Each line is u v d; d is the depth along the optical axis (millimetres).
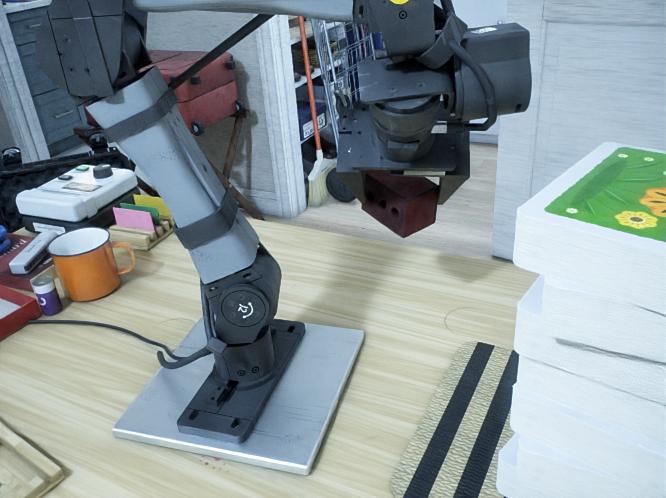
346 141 626
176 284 884
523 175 2088
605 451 441
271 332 716
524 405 473
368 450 591
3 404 686
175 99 544
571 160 1970
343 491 552
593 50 1790
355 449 593
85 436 634
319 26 2511
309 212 2765
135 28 518
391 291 828
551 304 398
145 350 754
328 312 796
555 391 457
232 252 567
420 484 547
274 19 2334
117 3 457
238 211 599
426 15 463
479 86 493
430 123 534
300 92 2909
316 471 573
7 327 796
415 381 670
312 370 680
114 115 504
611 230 370
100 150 2218
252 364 636
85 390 697
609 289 375
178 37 2559
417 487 545
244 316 596
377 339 740
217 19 2432
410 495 538
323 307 807
